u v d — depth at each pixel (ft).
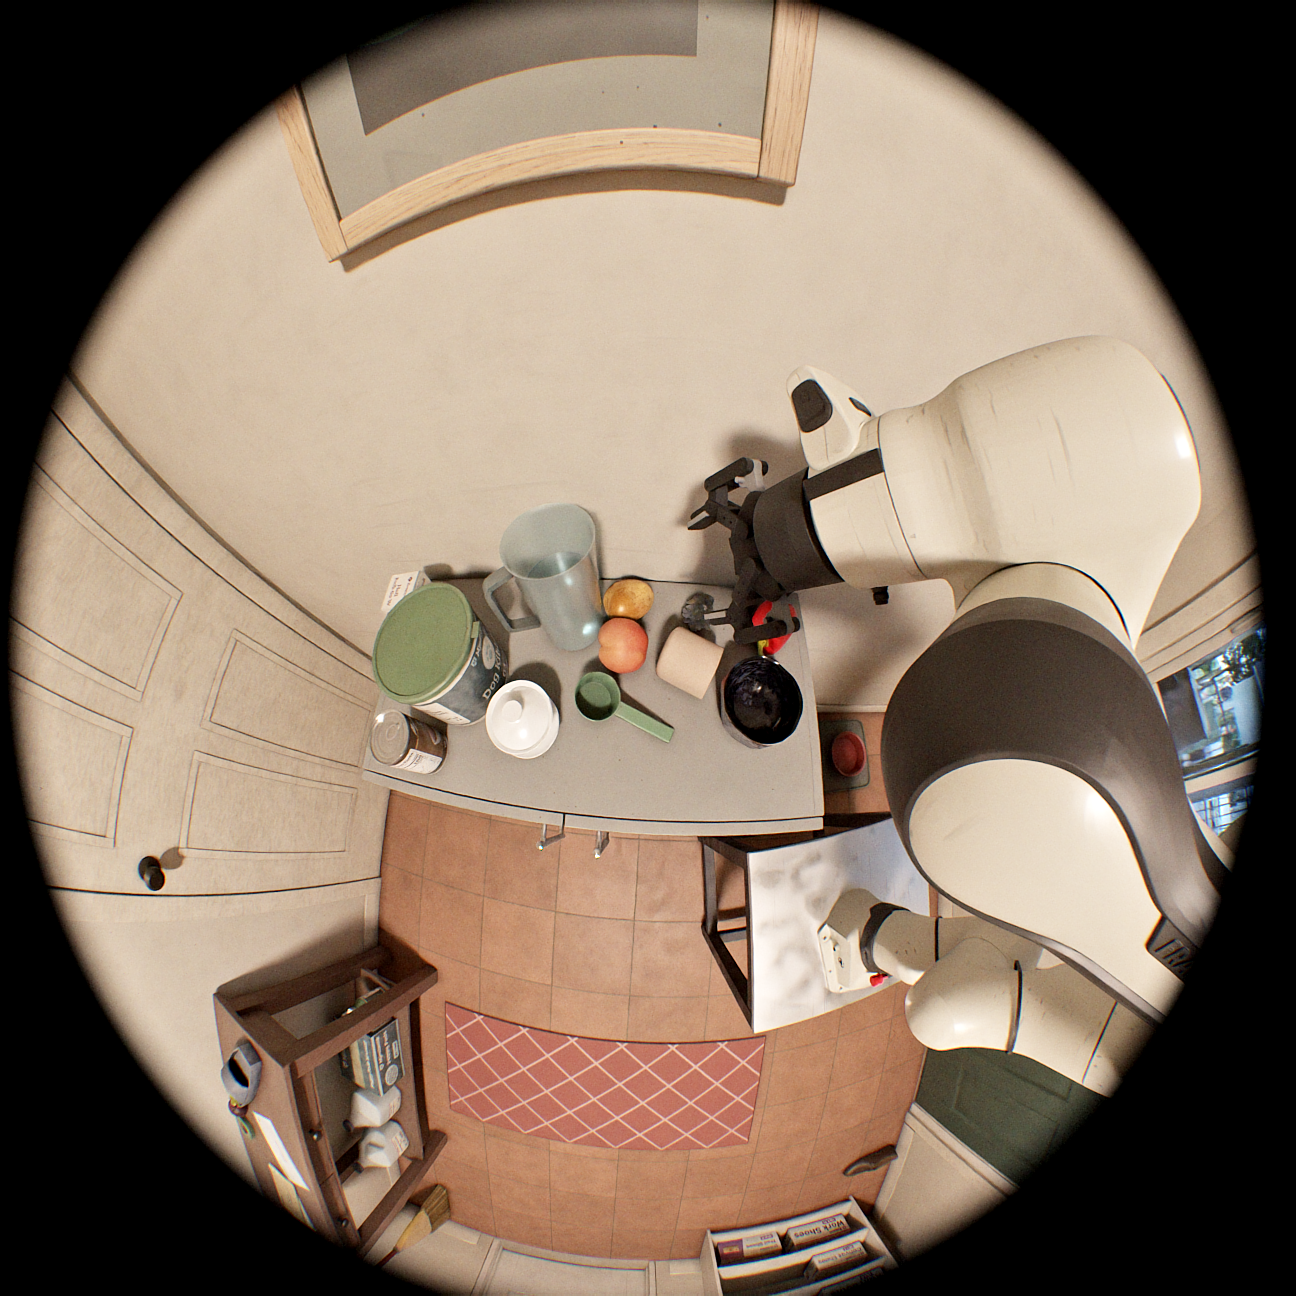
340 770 2.900
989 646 0.176
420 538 1.663
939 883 0.204
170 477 0.706
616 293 0.672
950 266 0.338
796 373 0.454
